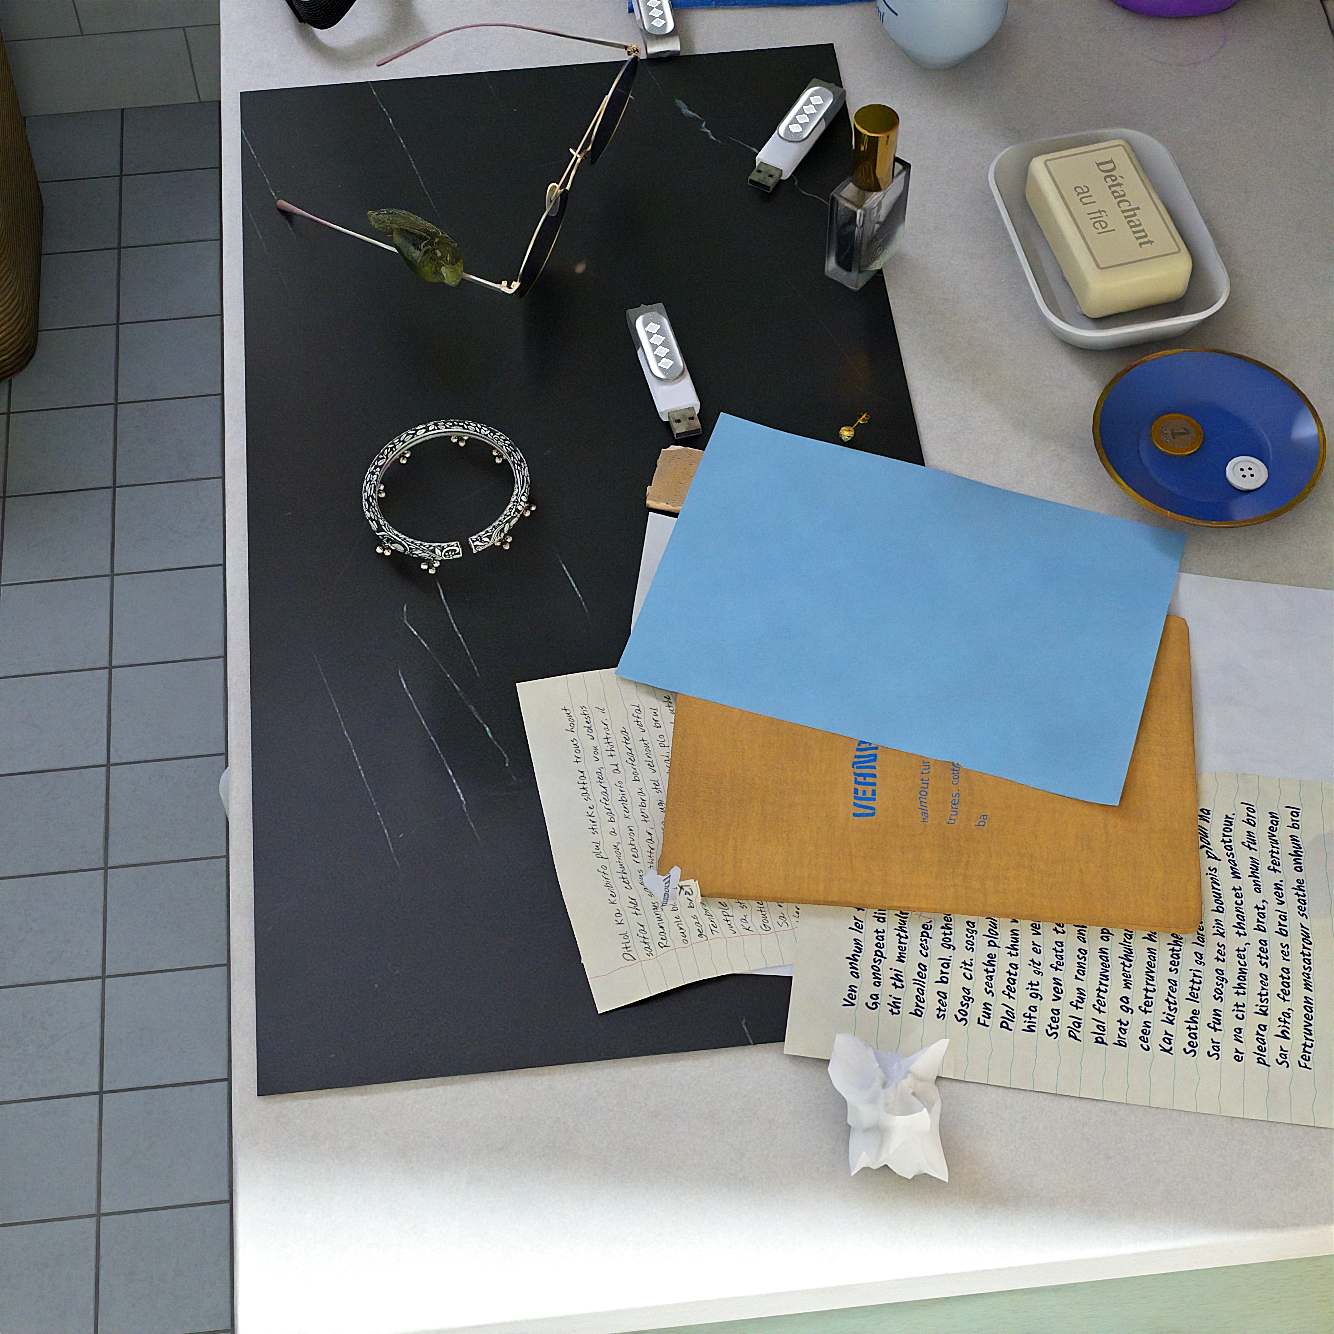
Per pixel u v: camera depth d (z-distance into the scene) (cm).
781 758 95.8
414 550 100.8
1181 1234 85.5
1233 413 105.8
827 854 93.3
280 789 95.9
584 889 92.8
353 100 117.7
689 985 90.9
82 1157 182.9
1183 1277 89.8
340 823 95.0
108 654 208.7
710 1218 86.0
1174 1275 89.5
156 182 240.3
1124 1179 86.7
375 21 121.1
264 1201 86.5
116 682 207.0
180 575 213.3
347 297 110.5
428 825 94.9
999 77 118.5
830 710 97.0
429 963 91.5
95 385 225.6
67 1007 189.9
